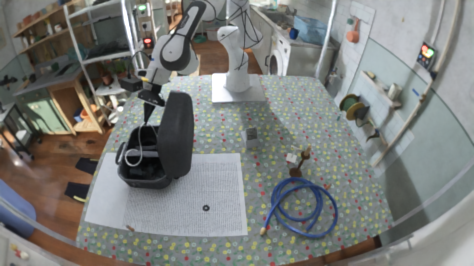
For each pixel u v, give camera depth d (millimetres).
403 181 905
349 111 1356
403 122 939
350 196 664
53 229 1046
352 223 575
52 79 1355
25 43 1231
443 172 550
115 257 479
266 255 526
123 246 517
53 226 1068
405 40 806
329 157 819
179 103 613
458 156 442
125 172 705
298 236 568
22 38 1231
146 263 485
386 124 1121
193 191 706
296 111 1056
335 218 592
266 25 2292
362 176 729
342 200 655
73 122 1847
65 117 1677
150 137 874
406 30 768
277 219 622
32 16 1066
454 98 476
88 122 1882
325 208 639
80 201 1317
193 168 783
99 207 614
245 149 860
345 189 691
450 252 62
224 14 3932
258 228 600
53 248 911
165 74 635
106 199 645
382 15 957
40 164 1535
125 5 1464
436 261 78
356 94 1484
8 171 1328
